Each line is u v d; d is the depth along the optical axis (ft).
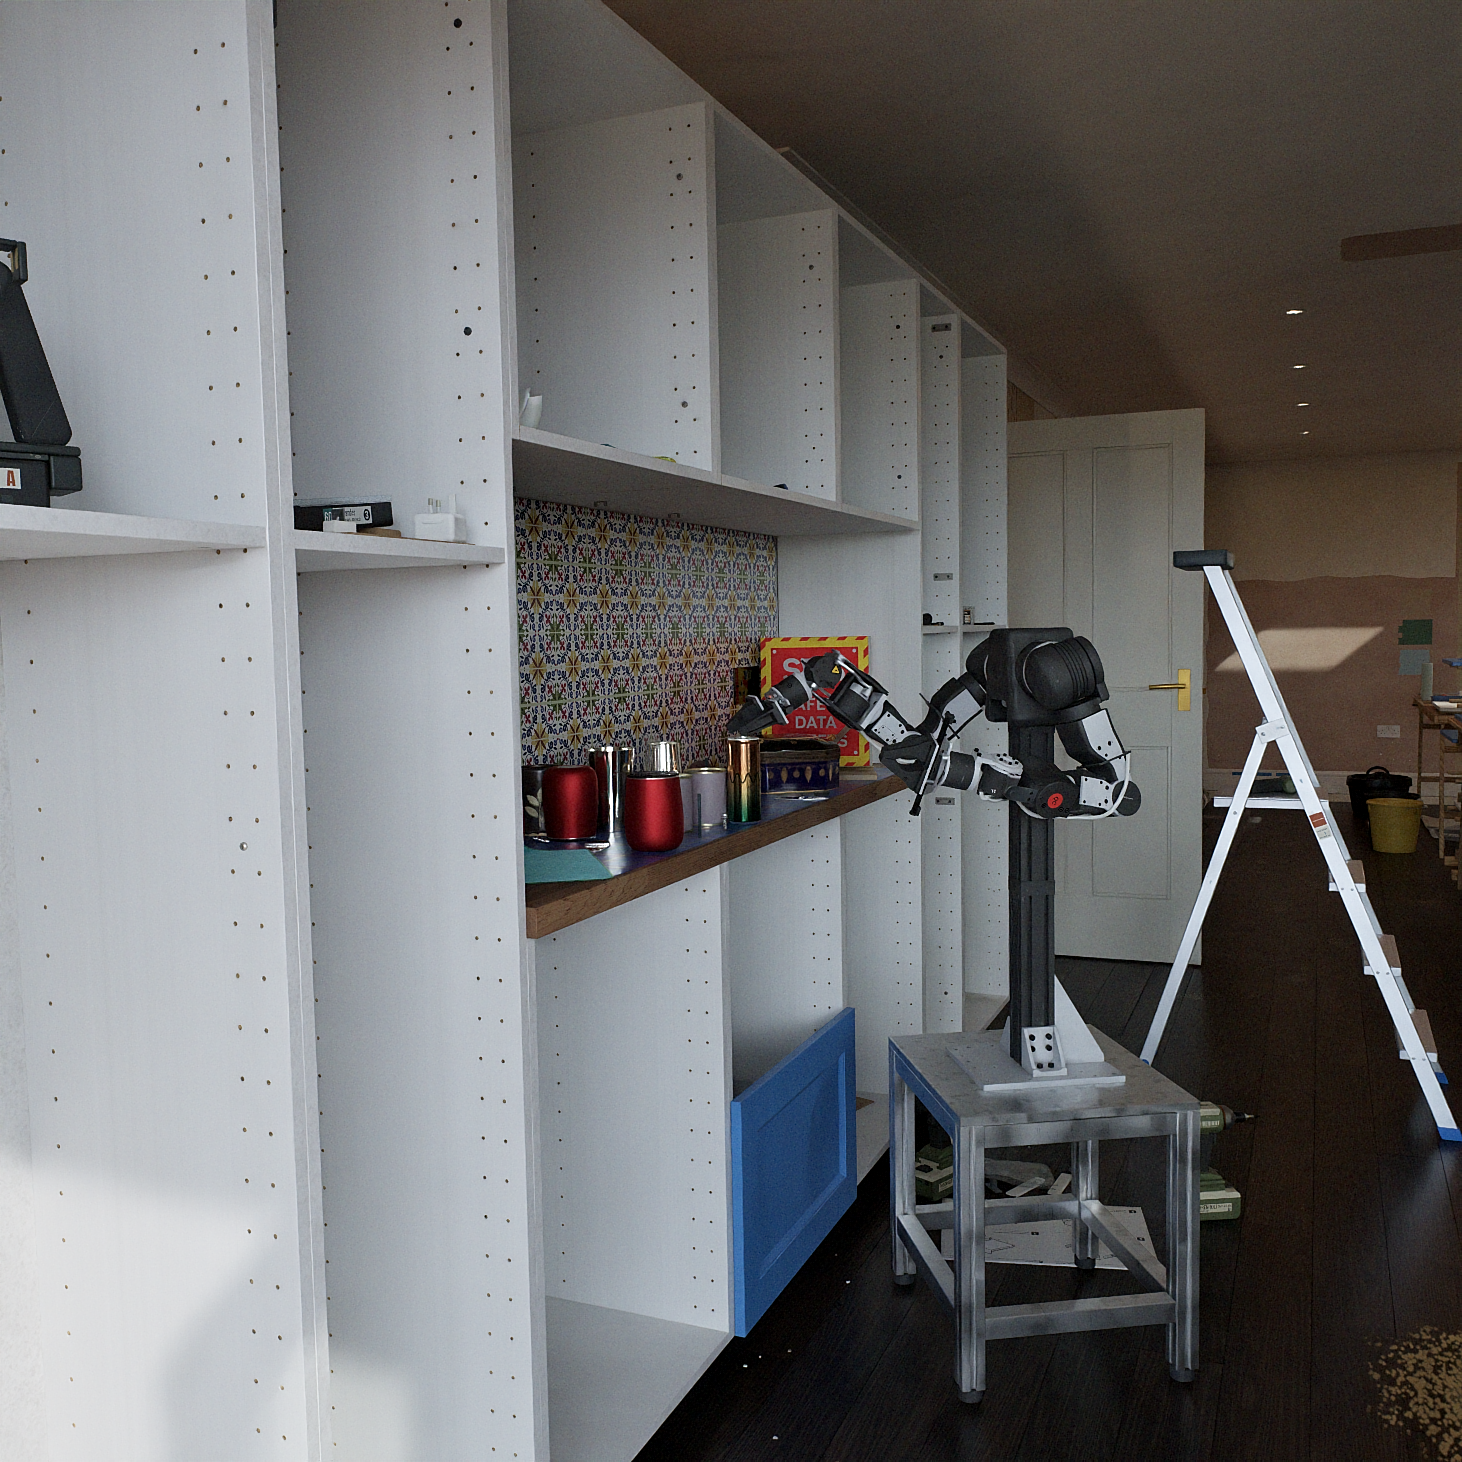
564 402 7.368
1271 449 30.126
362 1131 5.783
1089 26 8.617
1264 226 13.064
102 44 4.207
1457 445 30.045
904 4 8.264
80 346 4.334
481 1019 5.500
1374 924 12.114
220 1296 4.396
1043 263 14.250
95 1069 4.544
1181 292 15.618
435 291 5.334
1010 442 16.678
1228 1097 11.810
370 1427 5.885
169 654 4.281
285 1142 4.240
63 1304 4.687
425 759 5.515
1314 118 10.273
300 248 5.574
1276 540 32.402
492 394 5.267
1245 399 23.254
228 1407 4.418
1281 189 11.951
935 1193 9.775
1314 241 13.615
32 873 4.593
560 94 6.802
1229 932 18.067
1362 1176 10.083
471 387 5.302
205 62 4.055
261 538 4.079
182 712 4.278
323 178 5.504
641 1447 6.442
